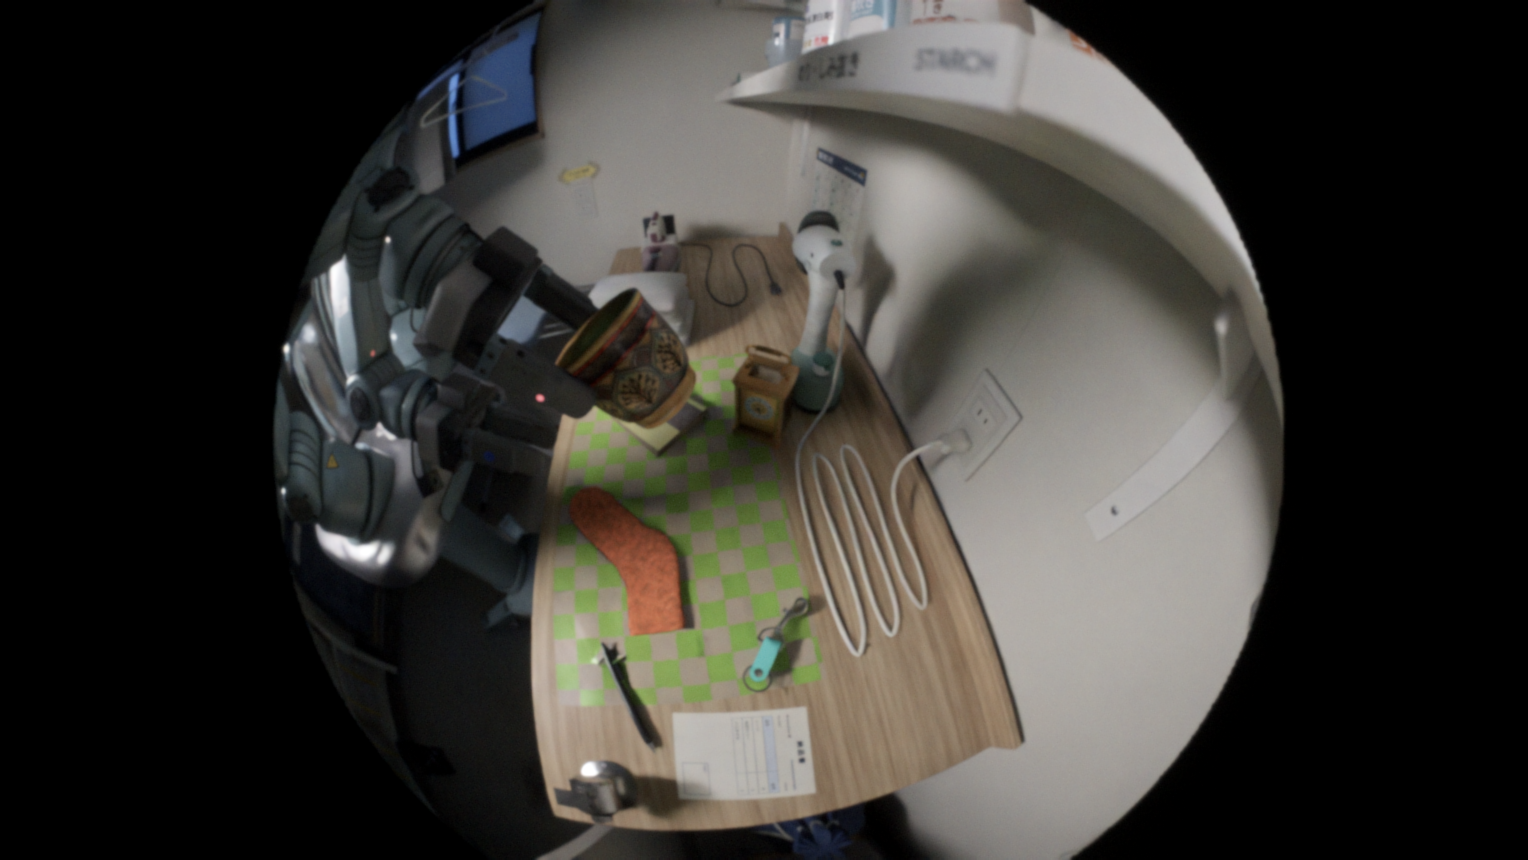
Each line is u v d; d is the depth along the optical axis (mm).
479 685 847
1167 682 101
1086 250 179
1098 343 193
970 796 314
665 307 581
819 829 403
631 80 560
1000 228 262
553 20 253
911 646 366
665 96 630
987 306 309
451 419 233
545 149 643
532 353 185
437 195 573
